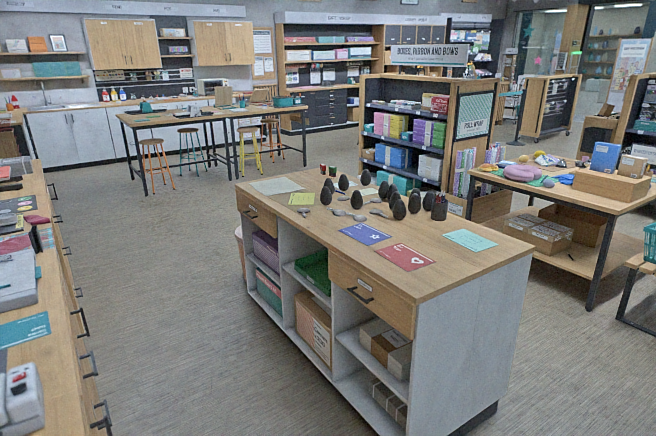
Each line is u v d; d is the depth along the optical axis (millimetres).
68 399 1046
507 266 1706
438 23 9776
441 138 3835
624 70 7837
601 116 4652
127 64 6646
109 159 6720
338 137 8390
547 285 3177
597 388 2232
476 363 1816
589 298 2834
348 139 8197
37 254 1787
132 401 2198
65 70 6353
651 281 3210
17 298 1403
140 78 7084
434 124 3869
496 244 1800
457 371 1745
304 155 6322
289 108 5903
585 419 2052
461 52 3777
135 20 6524
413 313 1465
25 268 1587
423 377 1611
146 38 6681
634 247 3206
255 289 2985
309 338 2376
